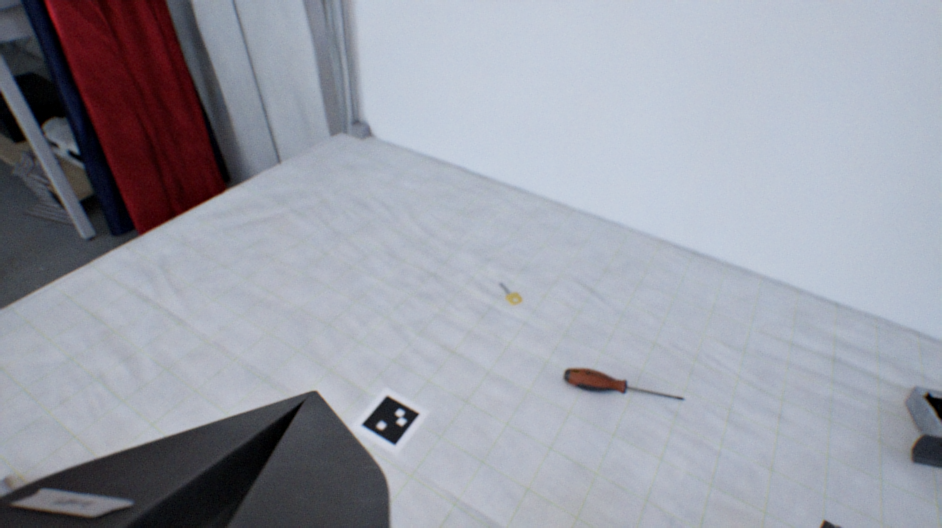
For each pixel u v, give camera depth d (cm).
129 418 56.0
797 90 65.2
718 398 62.4
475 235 85.4
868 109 62.3
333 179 96.7
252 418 10.1
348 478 7.3
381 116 106.8
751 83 67.6
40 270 188.4
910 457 57.3
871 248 70.6
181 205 206.3
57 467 51.2
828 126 65.5
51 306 68.1
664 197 83.1
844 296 76.2
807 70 63.5
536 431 57.6
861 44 59.2
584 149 86.1
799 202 72.5
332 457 8.1
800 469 55.5
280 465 7.7
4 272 186.5
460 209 91.2
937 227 65.0
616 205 88.7
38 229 207.0
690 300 75.9
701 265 82.5
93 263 75.1
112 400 57.6
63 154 210.9
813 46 61.8
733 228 79.8
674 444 57.2
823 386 64.6
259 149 186.9
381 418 57.8
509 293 74.6
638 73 74.7
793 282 79.3
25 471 50.7
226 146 225.0
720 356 67.6
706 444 57.4
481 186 97.6
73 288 70.9
